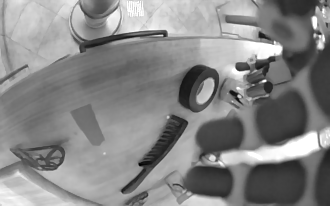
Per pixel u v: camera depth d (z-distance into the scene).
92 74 0.082
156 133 0.162
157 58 0.112
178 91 0.150
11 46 0.259
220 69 0.191
